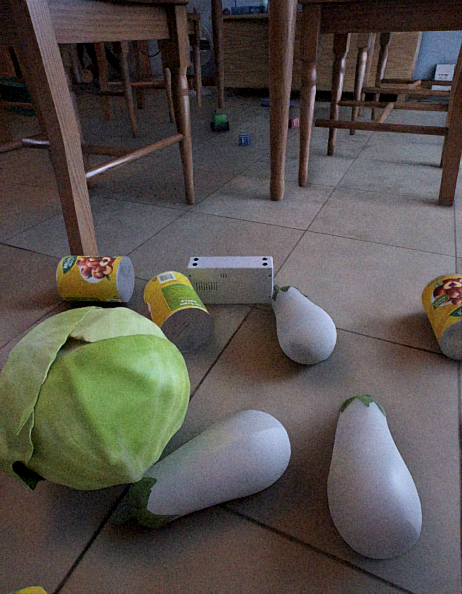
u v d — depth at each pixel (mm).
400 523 287
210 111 2102
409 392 472
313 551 331
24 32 512
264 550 333
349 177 1138
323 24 856
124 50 1438
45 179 1197
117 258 612
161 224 894
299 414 450
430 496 367
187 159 918
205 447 344
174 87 824
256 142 1506
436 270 702
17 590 259
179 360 351
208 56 2719
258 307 623
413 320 586
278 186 968
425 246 778
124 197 1045
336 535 341
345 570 319
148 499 326
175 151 1425
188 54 806
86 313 341
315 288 663
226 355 534
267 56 2227
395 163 1245
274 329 577
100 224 904
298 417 447
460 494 368
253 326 584
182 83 821
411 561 323
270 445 345
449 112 1109
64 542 342
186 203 997
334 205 963
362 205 960
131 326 340
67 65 930
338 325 581
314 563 324
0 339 573
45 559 331
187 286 555
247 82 2354
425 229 842
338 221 885
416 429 429
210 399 472
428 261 729
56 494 378
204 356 533
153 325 368
